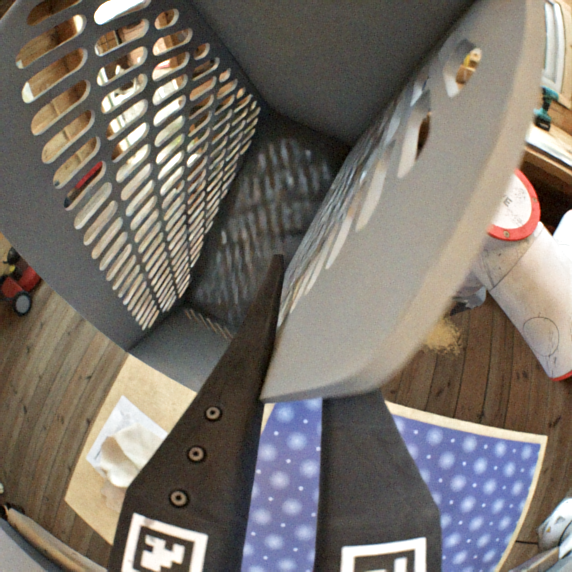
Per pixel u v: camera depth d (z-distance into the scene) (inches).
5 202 2.20
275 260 3.92
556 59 20.57
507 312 7.59
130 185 90.74
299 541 16.07
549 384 40.32
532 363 43.73
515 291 6.82
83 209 88.59
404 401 45.11
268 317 2.96
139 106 125.11
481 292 12.96
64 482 38.84
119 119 86.63
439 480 17.23
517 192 6.56
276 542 16.14
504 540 11.96
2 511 26.00
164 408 23.00
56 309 64.26
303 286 3.62
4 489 33.27
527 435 17.26
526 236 6.16
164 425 22.14
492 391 42.90
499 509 14.16
